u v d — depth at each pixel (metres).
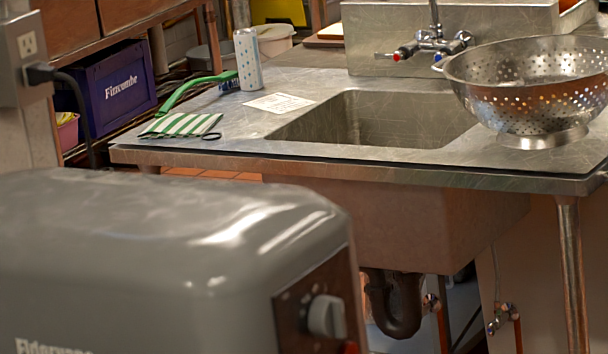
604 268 3.930
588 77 3.123
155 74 7.080
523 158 3.203
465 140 3.353
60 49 5.907
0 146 2.299
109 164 6.586
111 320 1.821
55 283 1.848
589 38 3.394
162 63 6.973
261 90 3.900
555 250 3.981
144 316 1.794
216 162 3.520
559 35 3.429
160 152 3.591
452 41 3.689
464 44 3.702
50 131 2.383
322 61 4.078
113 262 1.815
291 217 1.861
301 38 7.391
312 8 7.296
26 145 2.343
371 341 4.434
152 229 1.869
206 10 6.647
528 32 3.644
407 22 3.793
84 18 6.005
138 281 1.792
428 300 3.998
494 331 3.813
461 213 3.402
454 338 4.386
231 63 7.004
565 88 3.126
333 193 3.480
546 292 4.037
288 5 7.446
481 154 3.258
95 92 6.174
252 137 3.558
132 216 1.919
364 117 3.828
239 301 1.750
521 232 4.012
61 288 1.845
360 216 3.463
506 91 3.141
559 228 3.183
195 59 7.002
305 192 1.935
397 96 3.764
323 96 3.785
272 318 1.782
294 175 3.425
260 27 7.377
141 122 7.139
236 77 3.943
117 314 1.814
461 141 3.350
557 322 4.052
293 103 3.760
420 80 3.807
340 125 3.815
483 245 3.494
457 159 3.248
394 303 4.518
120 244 1.843
